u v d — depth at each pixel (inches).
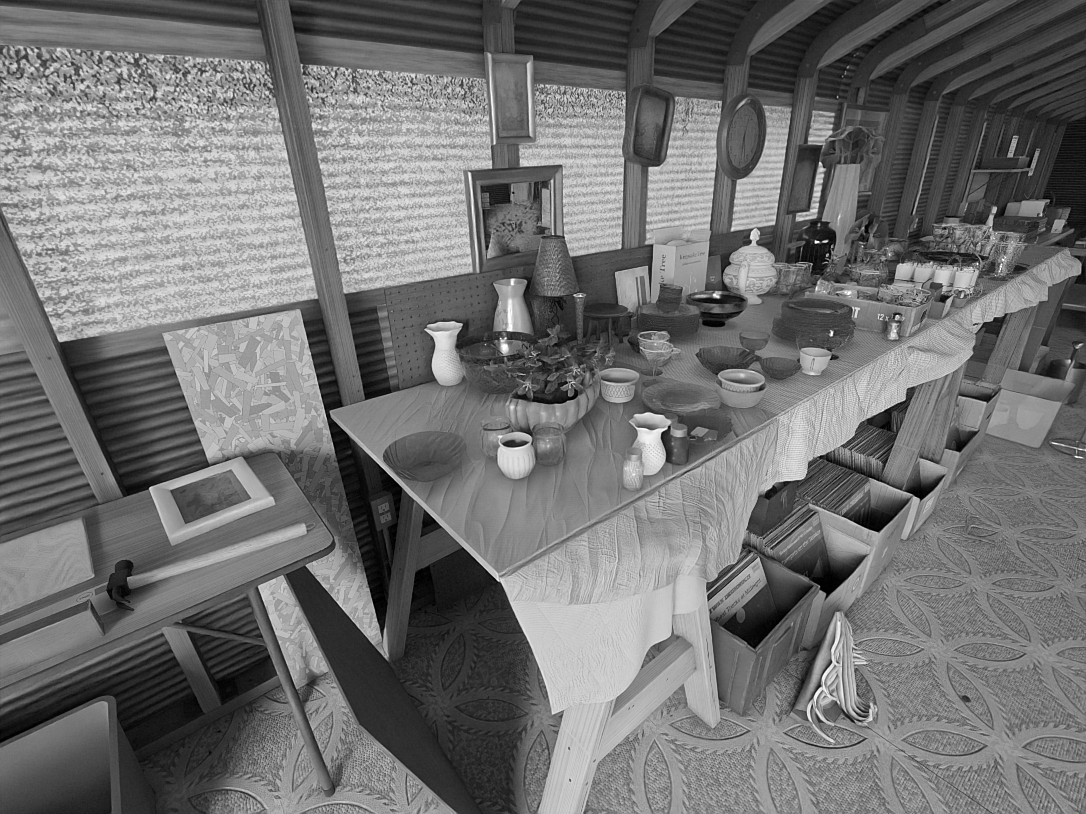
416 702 61.64
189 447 52.57
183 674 59.60
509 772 54.03
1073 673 61.69
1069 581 75.31
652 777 53.12
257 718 60.20
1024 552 81.33
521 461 39.96
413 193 58.95
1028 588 74.44
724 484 43.15
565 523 35.75
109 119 40.99
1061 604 71.46
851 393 59.77
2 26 35.75
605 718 39.11
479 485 40.39
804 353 60.42
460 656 67.44
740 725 57.80
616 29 68.49
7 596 34.48
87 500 48.40
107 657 53.58
